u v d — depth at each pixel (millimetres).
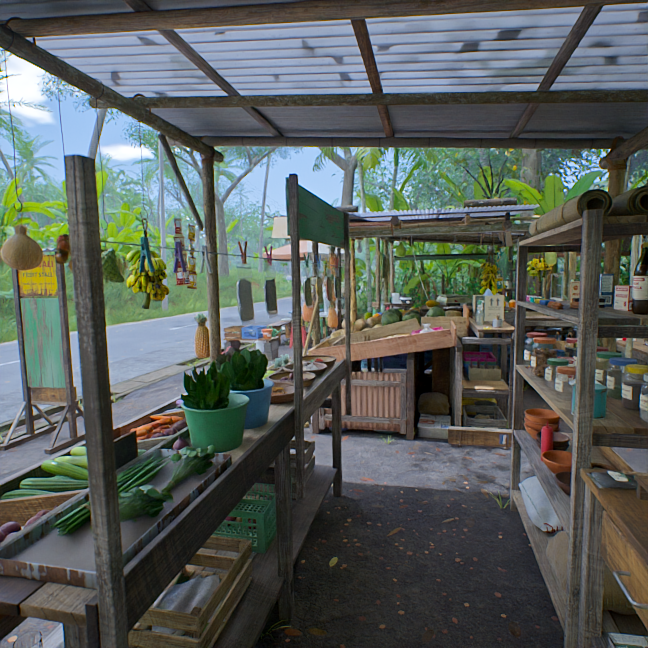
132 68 2049
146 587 883
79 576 821
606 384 2043
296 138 2809
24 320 4102
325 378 2399
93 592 814
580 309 1540
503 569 2249
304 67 1942
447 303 5220
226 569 1911
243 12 1402
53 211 21981
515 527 2624
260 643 1820
